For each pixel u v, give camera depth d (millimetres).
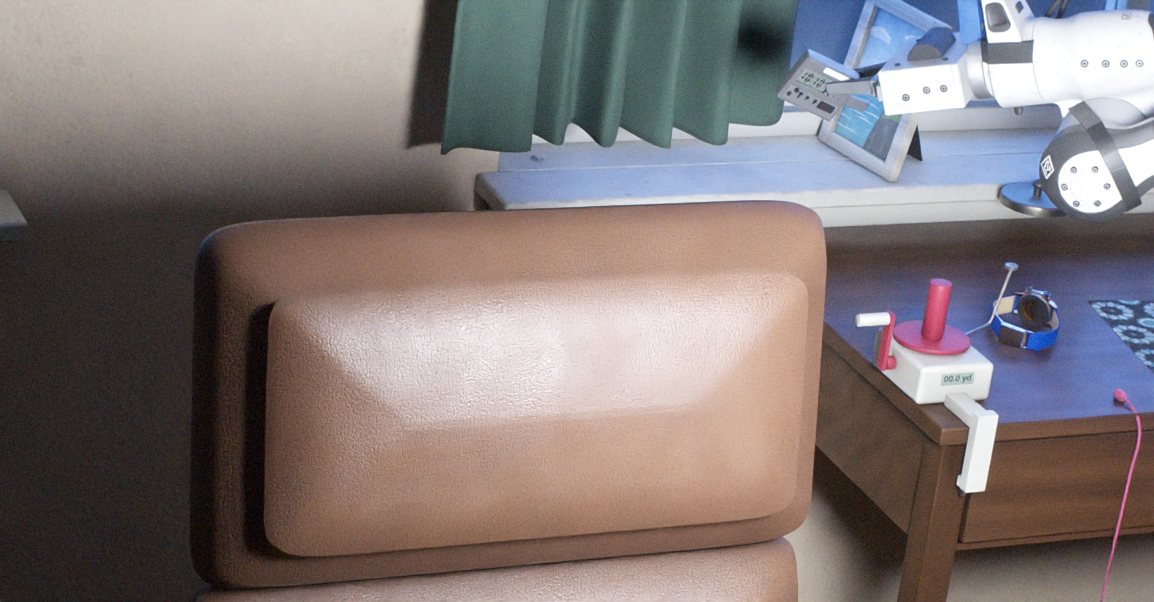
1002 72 3002
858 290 3476
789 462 2542
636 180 3495
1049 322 3427
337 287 2364
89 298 3338
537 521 2458
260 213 3377
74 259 3312
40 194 3265
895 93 3031
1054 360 3349
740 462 2512
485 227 2432
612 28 3342
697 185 3503
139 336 3381
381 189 3423
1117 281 3599
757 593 2604
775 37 3470
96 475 3432
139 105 3267
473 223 2433
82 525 3452
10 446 3375
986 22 3001
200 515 2404
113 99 3253
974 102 3817
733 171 3562
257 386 2361
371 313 2356
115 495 3453
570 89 3419
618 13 3329
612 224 2473
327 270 2364
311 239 2369
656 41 3382
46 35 3194
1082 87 2985
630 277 2450
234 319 2348
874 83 3059
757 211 2535
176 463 3466
